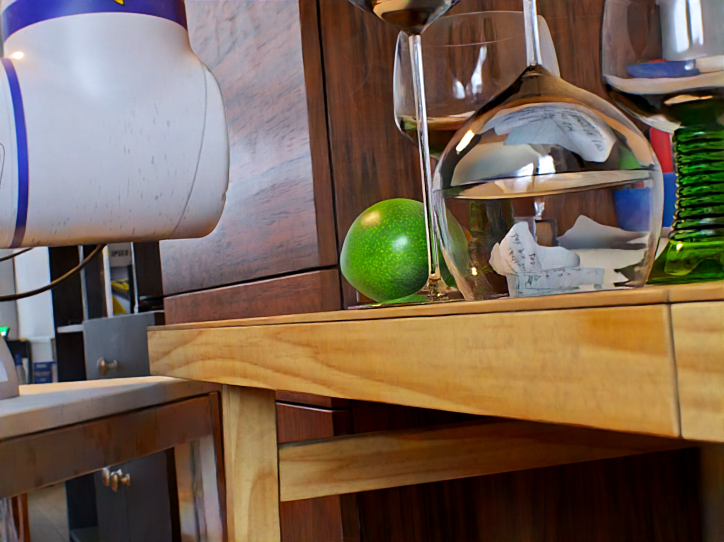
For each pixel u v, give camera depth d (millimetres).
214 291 1555
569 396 386
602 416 369
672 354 335
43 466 848
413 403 505
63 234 1037
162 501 1952
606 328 363
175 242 1750
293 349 655
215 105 1053
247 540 895
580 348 378
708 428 320
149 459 2032
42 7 1030
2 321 8668
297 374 651
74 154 999
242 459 888
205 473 1130
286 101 1224
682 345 329
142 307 2540
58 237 1040
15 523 4516
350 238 807
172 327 941
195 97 1049
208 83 1063
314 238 1172
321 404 1186
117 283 3325
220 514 1127
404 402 514
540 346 402
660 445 1010
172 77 1052
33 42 1032
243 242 1410
